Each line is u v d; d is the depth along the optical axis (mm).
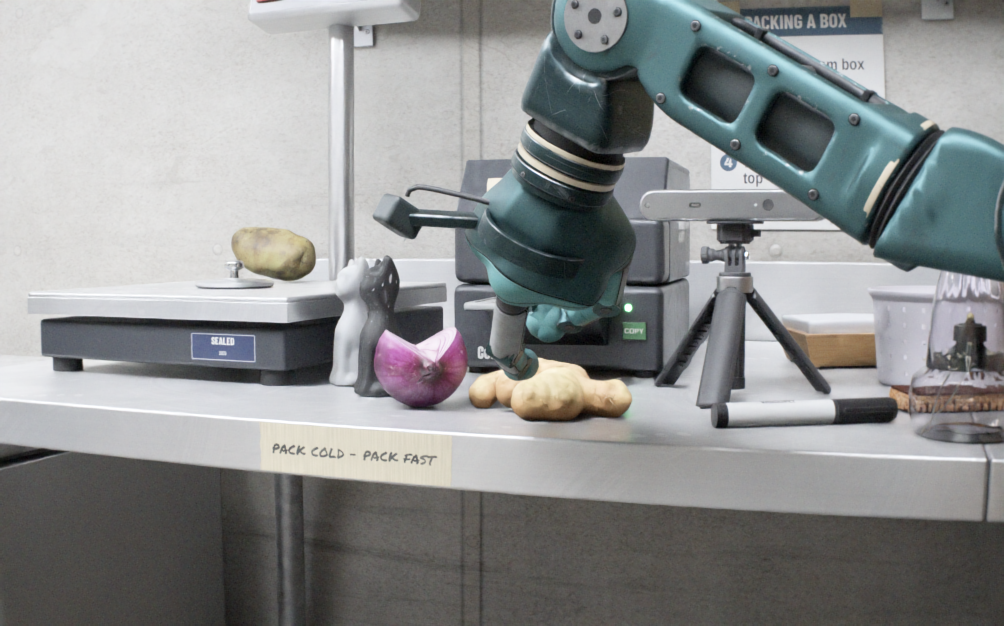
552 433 764
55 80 1833
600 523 1522
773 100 532
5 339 1904
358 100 1623
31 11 1848
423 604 1628
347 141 1363
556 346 1070
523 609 1570
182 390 980
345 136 1361
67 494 1297
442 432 777
